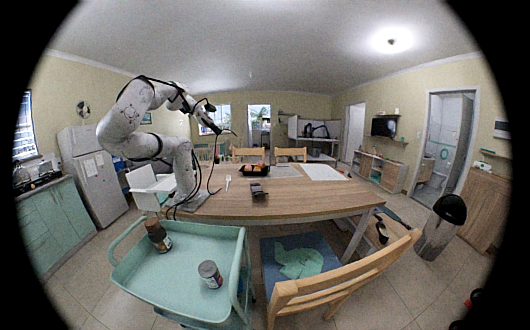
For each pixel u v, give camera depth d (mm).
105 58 800
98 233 865
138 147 287
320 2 663
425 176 1681
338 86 3234
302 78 3026
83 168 735
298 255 579
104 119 175
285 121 4702
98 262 559
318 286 175
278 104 4482
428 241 590
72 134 561
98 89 977
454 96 1036
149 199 726
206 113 588
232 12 870
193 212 505
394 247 184
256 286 755
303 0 679
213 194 657
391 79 1717
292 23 1067
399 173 1710
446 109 1421
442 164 1788
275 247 633
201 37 1239
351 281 263
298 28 1153
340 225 1109
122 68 1247
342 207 523
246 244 419
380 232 601
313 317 506
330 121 3769
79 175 682
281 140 4942
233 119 4613
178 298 229
